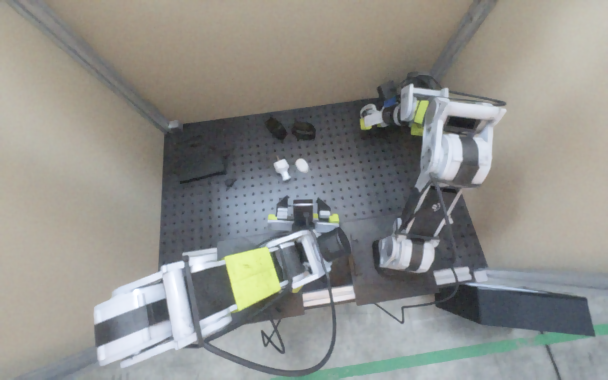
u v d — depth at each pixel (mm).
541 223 446
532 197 456
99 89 503
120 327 222
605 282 337
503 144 503
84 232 422
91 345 405
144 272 556
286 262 362
